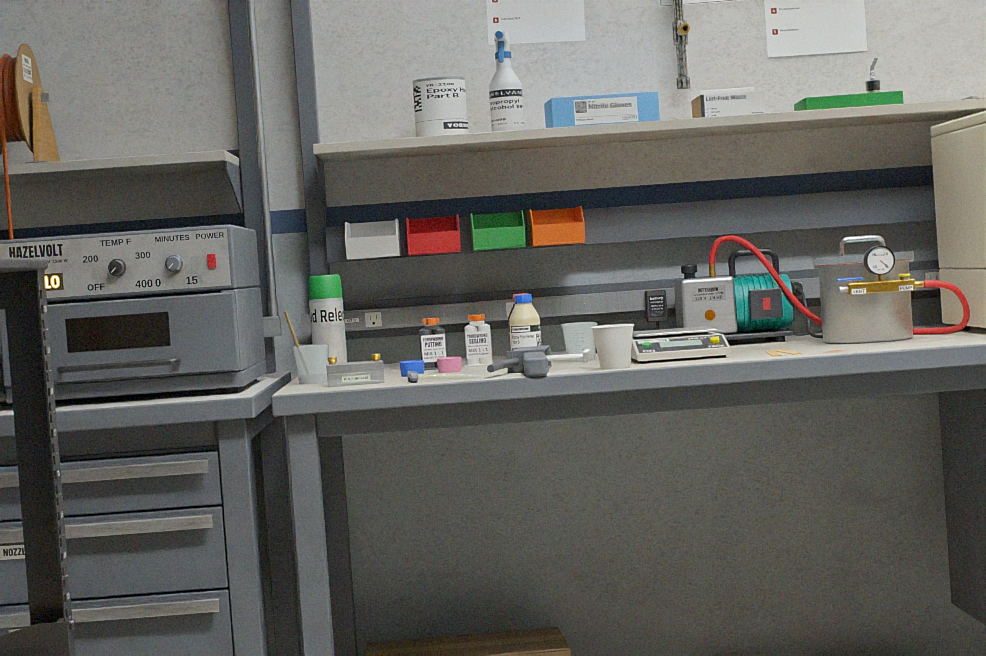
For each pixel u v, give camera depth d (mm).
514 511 3755
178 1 3697
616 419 3756
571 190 3737
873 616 3788
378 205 3725
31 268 1802
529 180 3734
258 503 3737
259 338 3381
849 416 3773
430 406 3036
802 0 3739
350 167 3720
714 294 3493
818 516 3777
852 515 3780
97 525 2987
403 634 3756
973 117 3215
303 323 3635
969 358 3019
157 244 3061
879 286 3198
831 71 3747
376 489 3744
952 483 3521
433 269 3733
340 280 3367
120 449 3021
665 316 3628
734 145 3746
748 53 3740
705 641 3778
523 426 3750
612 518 3763
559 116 3518
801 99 3747
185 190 3710
